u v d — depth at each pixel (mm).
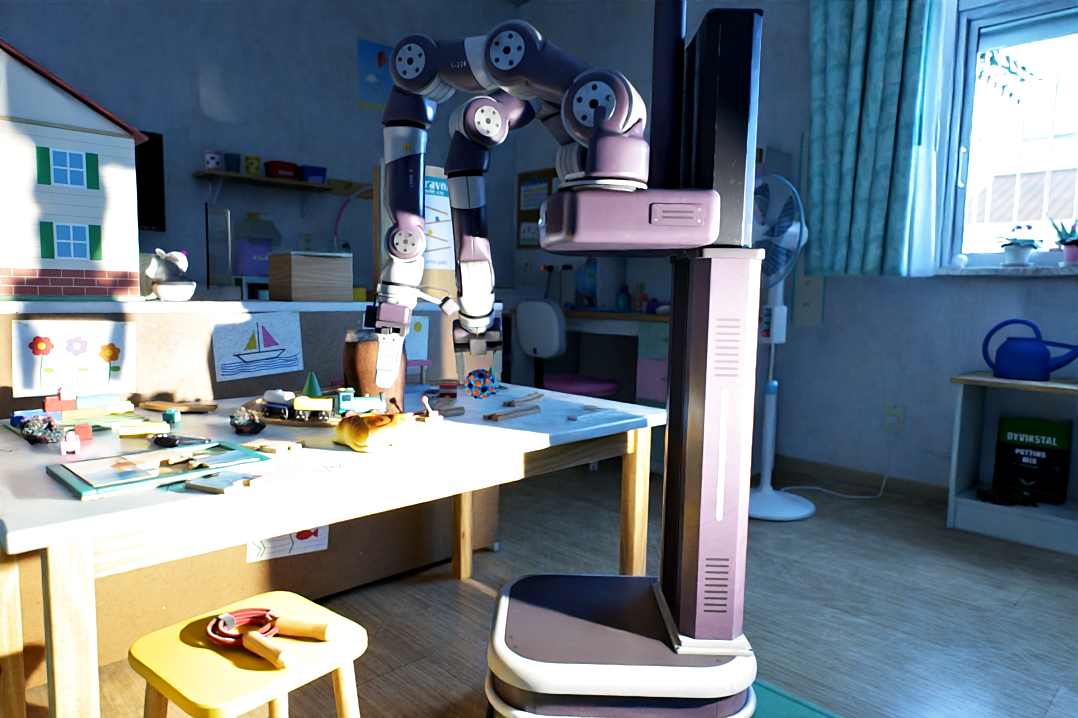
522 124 1286
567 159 1348
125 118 3060
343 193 3792
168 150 3190
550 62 984
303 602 1166
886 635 1742
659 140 1168
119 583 1485
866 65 2719
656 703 1091
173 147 3204
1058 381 2438
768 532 2481
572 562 2170
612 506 2746
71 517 768
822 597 1954
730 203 1092
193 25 3218
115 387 1448
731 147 1083
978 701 1464
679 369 1211
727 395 1108
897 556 2276
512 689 1117
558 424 1363
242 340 1622
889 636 1737
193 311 1542
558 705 1094
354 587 1957
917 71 2512
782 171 3211
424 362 1761
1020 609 1904
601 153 946
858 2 2621
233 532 932
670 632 1197
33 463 993
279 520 976
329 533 1822
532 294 4228
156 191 3060
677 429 1218
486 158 1244
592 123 956
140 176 3012
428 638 1679
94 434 1191
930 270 2715
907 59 2534
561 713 1095
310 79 3628
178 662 973
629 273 3974
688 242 1000
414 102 1076
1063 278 2563
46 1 2830
